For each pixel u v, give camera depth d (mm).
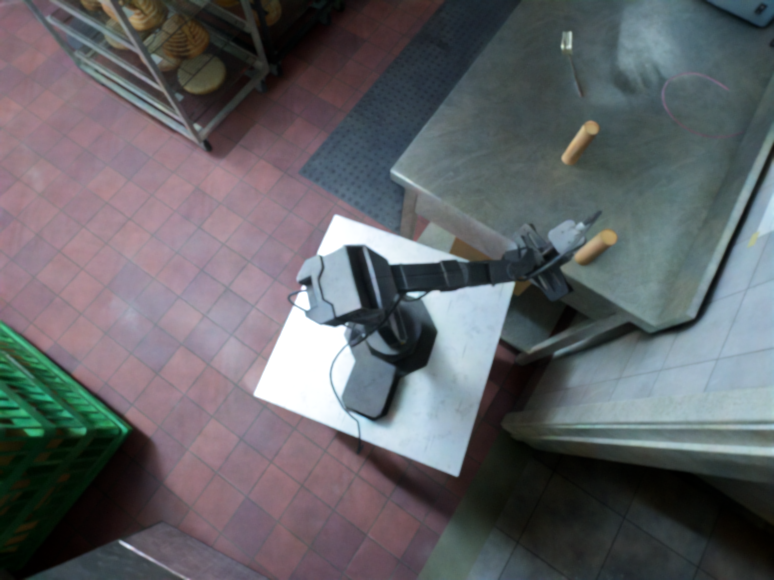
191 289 1864
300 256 1913
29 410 1190
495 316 998
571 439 1151
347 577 1526
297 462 1646
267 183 2029
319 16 2161
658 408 758
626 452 979
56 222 1963
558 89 1088
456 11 2360
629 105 1073
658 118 1061
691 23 1160
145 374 1749
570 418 1089
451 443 911
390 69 2234
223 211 1982
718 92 1087
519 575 1529
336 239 1058
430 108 2154
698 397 674
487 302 1008
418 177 1006
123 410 1704
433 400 939
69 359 1767
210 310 1834
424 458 901
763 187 904
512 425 1557
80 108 2164
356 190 2006
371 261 586
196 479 1626
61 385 1558
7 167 2055
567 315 1785
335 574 1529
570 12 1170
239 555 1547
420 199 1110
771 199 840
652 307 908
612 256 944
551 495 1611
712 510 1595
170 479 1625
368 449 1662
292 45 2108
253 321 1820
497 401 1719
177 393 1726
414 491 1615
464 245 1564
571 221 693
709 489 1534
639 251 948
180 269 1892
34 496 1269
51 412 1358
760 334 650
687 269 901
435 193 992
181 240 1936
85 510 1591
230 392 1728
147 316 1825
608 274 931
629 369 981
